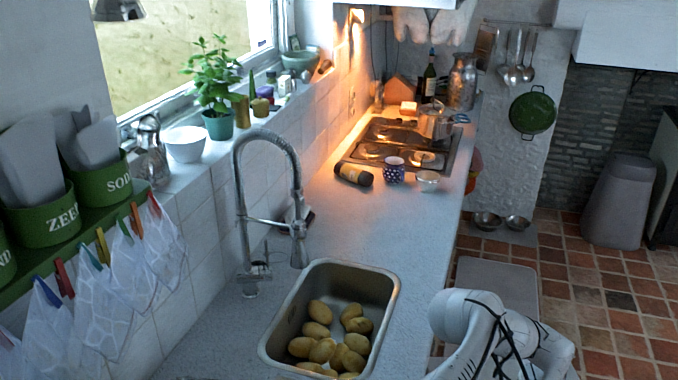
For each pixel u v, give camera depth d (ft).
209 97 4.369
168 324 3.857
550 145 11.026
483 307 2.429
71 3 2.521
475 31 9.623
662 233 9.843
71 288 2.337
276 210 5.619
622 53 8.353
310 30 6.649
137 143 3.643
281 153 5.485
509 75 9.581
